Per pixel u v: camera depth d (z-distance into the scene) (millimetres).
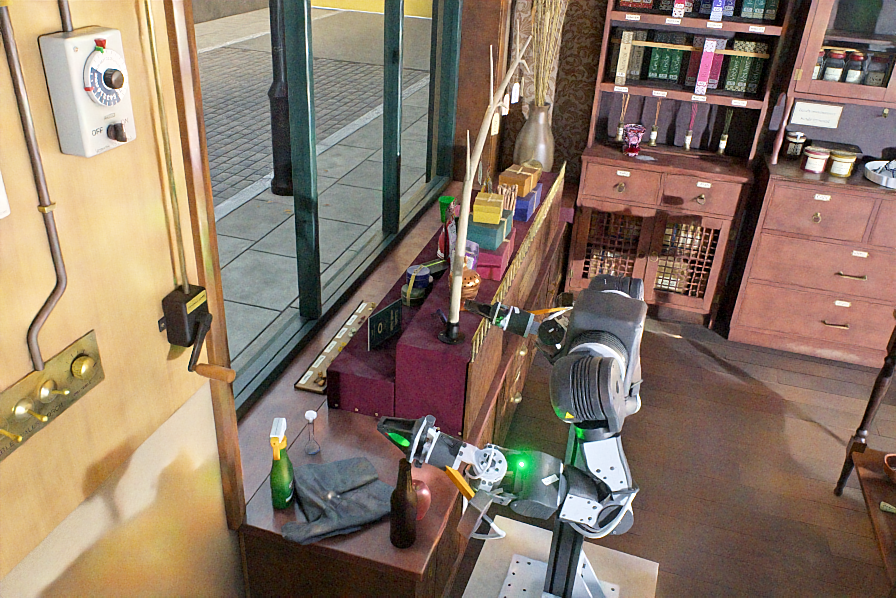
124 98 1001
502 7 3344
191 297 1250
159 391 1283
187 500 1477
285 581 1752
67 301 1031
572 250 3706
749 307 3473
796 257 3307
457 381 1907
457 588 2223
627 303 1257
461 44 3466
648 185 3449
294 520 1700
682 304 3669
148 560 1380
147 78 1107
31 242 950
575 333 1231
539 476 1193
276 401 2088
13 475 992
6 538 1001
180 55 1170
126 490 1274
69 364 1051
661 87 3432
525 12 3570
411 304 2343
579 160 3817
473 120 3615
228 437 1548
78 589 1197
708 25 3190
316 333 2418
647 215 3517
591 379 1106
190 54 1196
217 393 1482
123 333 1161
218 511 1611
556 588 1543
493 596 1638
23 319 960
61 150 966
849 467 2600
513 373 2618
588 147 3572
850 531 2518
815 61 3064
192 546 1529
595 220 3701
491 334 2059
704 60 3277
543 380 3212
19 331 957
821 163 3192
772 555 2405
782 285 3384
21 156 910
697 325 3713
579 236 3662
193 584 1562
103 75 942
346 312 2548
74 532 1163
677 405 3104
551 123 3770
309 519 1691
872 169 3268
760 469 2775
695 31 3377
